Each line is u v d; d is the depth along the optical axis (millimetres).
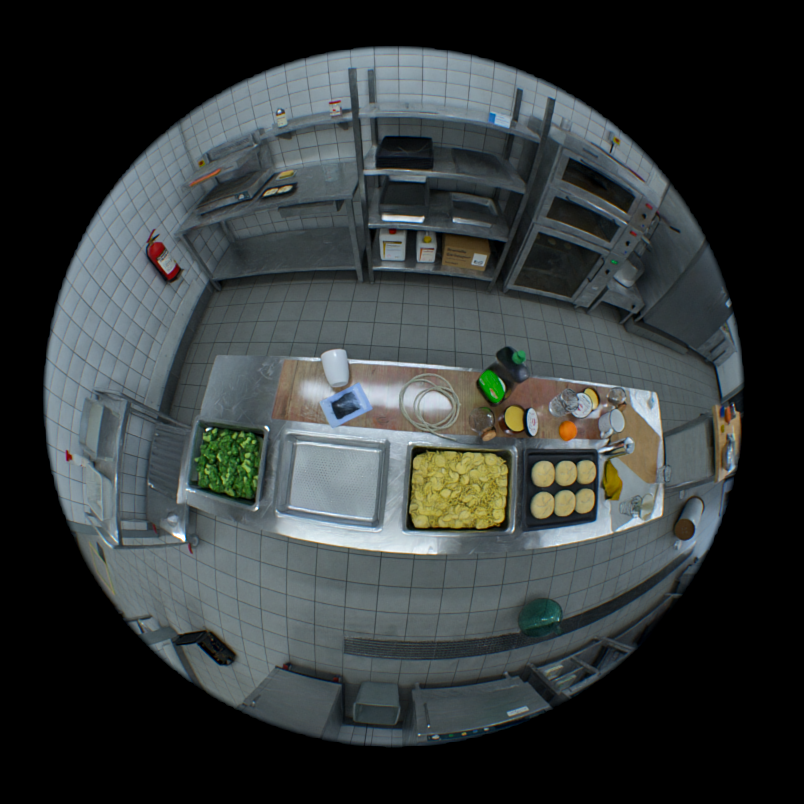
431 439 814
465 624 1273
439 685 1059
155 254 1151
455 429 822
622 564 1288
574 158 729
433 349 1903
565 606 1241
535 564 1394
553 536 697
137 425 1350
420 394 860
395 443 811
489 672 1078
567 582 1316
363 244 2019
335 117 965
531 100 649
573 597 1260
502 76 493
